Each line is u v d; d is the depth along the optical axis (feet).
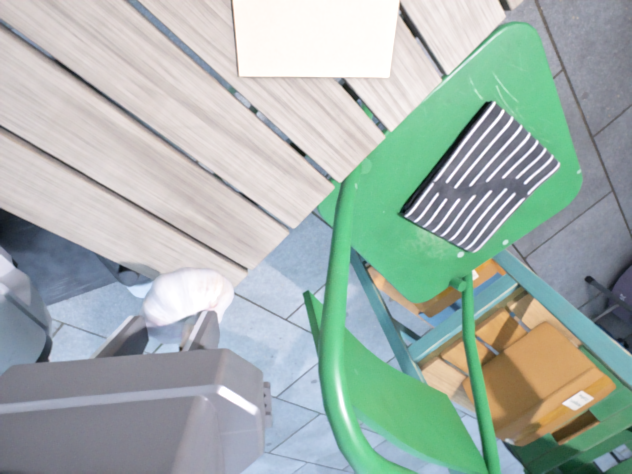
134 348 0.624
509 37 1.389
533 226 2.021
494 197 1.798
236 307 3.848
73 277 2.594
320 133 0.953
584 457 3.177
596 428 2.317
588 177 3.917
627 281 4.880
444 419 1.543
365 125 0.969
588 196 4.084
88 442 0.358
